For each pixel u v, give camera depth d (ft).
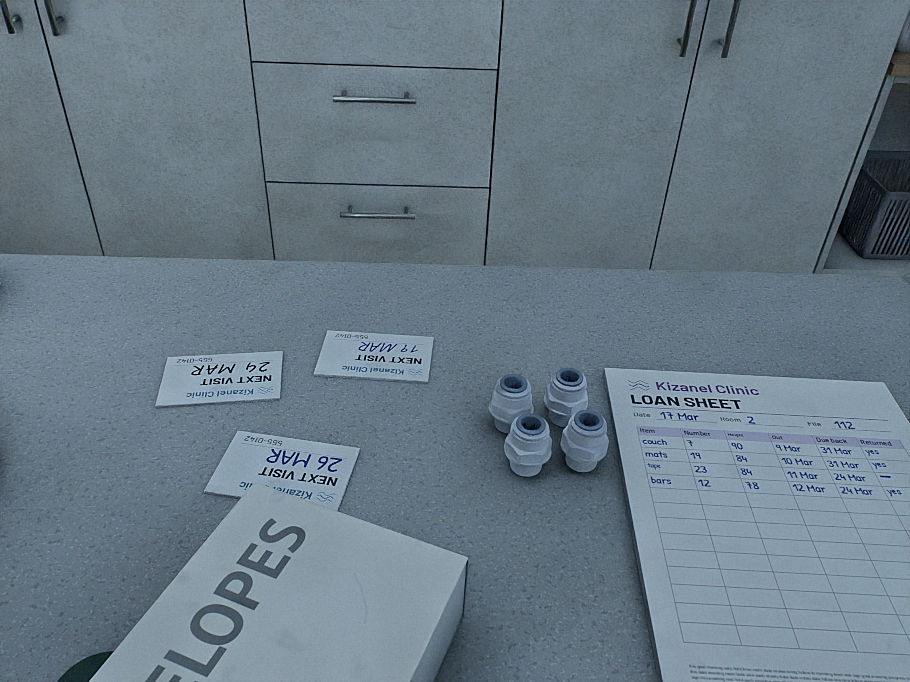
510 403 1.677
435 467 1.652
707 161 5.586
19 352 1.910
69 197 5.686
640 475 1.624
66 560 1.429
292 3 4.904
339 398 1.817
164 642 1.118
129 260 2.270
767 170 5.634
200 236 5.896
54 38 5.012
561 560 1.470
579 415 1.615
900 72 5.499
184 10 4.921
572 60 5.142
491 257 6.042
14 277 2.176
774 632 1.338
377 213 5.661
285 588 1.198
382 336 2.007
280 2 4.900
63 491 1.561
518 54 5.114
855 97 5.318
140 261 2.268
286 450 1.667
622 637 1.345
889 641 1.332
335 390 1.840
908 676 1.281
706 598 1.388
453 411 1.796
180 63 5.118
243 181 5.629
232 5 4.907
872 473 1.653
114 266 2.241
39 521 1.499
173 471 1.615
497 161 5.563
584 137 5.464
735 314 2.161
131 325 2.016
